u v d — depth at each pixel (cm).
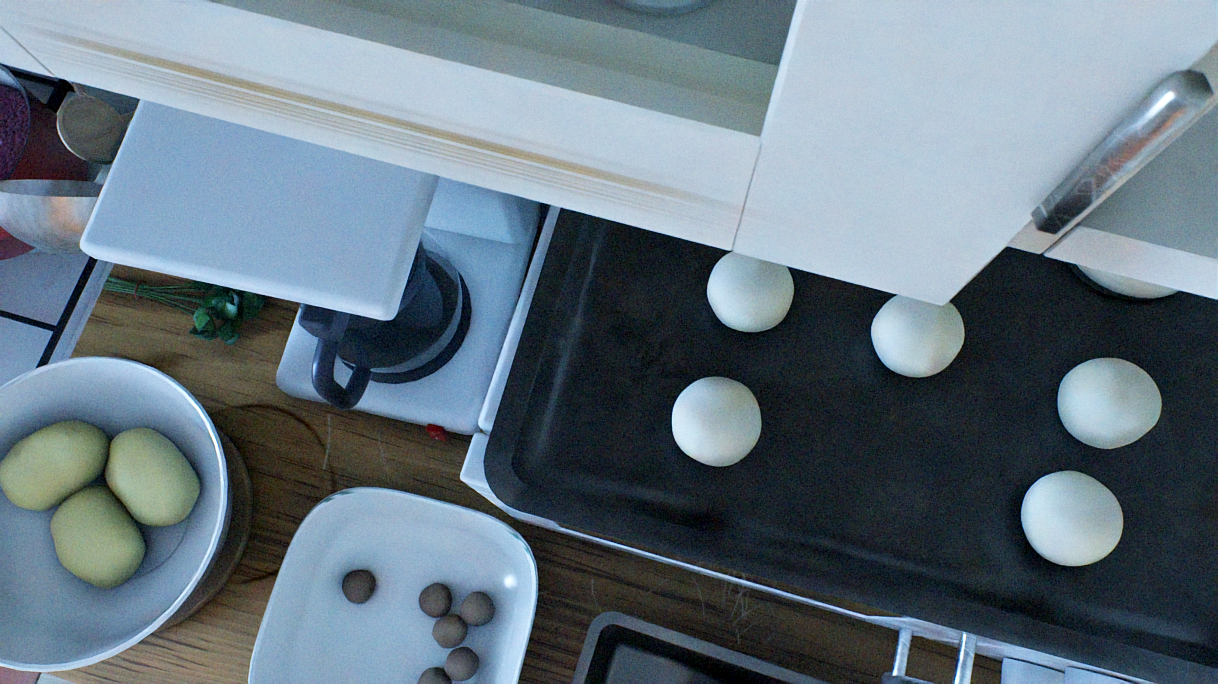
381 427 76.1
